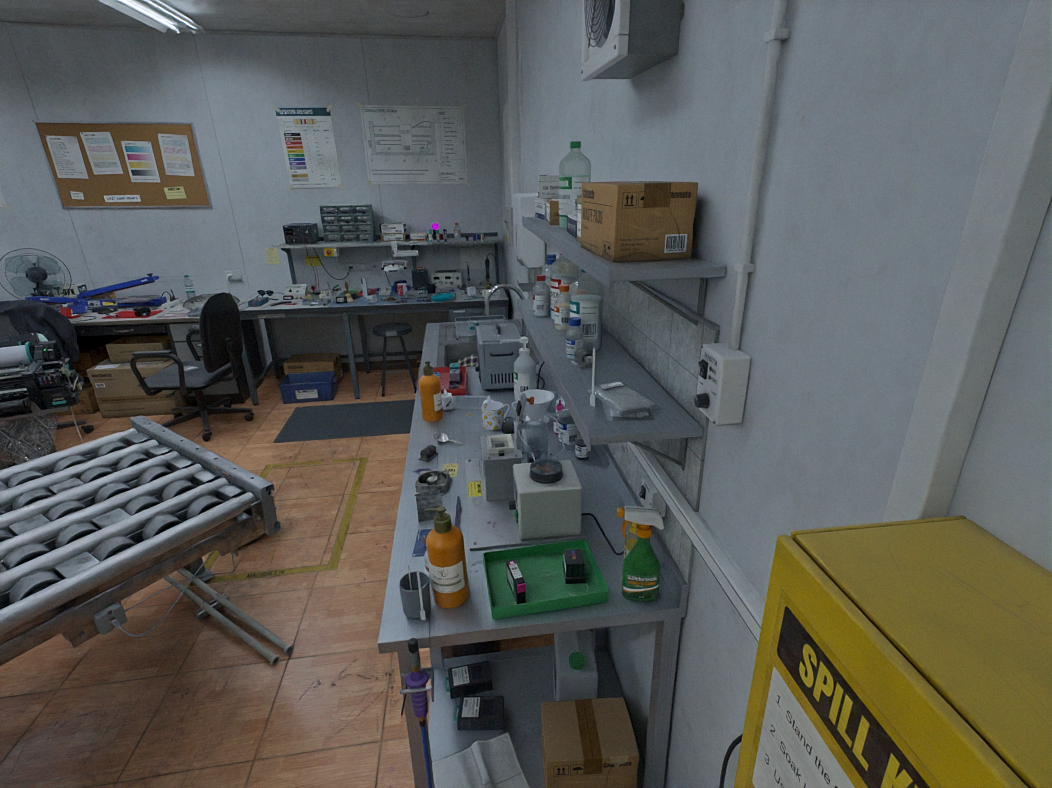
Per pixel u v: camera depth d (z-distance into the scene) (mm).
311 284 4996
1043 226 437
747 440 902
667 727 1349
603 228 1026
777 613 504
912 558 462
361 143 4634
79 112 4308
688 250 1005
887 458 607
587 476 1722
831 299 680
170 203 4601
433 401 2084
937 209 527
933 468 513
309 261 4921
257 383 4944
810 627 456
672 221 980
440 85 4557
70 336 4049
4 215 4494
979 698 343
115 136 4383
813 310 715
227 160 4551
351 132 4595
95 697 2052
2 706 2032
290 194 4704
